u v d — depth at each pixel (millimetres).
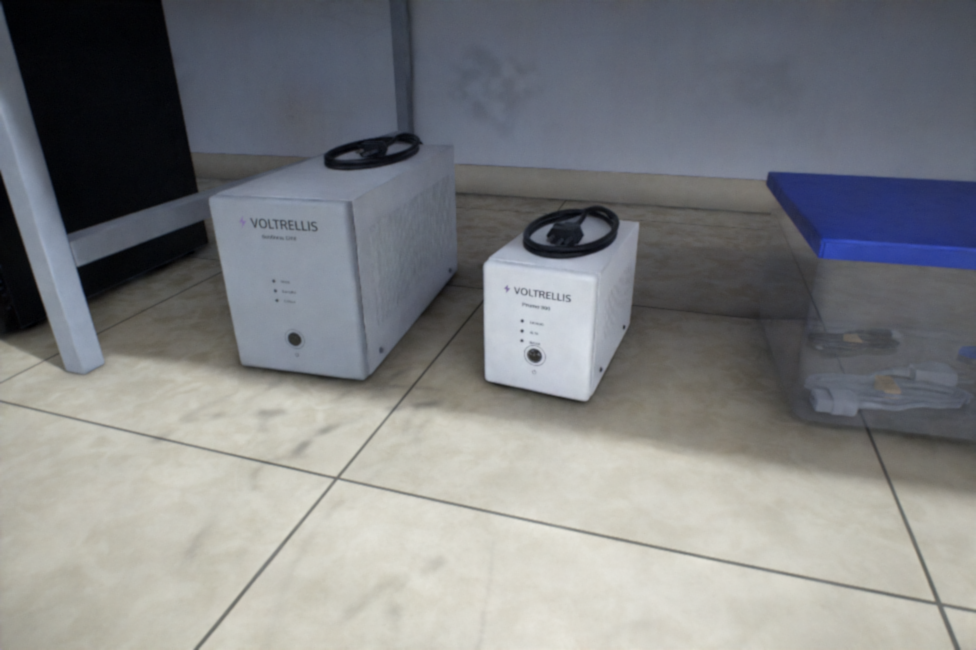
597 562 432
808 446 552
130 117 909
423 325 798
